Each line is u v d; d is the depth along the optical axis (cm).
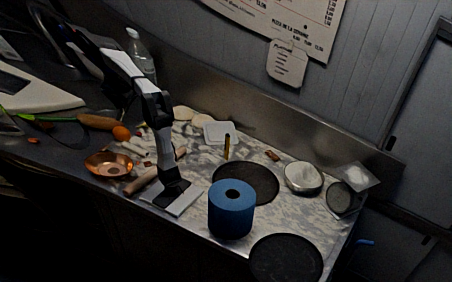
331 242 165.0
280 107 175.3
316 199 180.2
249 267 139.9
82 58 173.3
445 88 148.5
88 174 141.0
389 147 178.3
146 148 161.0
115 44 118.0
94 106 182.8
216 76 172.4
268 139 191.8
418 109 158.7
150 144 163.4
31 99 153.0
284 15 145.3
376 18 137.3
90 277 199.1
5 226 191.8
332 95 167.5
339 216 176.9
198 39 165.6
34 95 154.8
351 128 177.1
